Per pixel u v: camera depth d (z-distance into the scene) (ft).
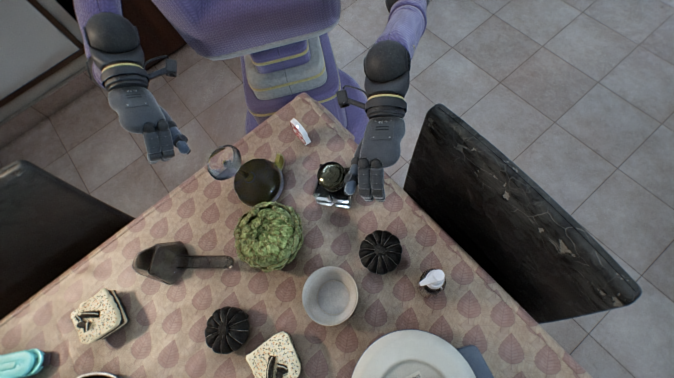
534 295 2.014
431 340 1.749
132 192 5.440
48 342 2.233
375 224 2.291
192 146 5.642
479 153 1.798
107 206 2.637
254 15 2.699
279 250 2.027
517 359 1.916
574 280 1.669
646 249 4.327
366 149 1.706
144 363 2.121
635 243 4.367
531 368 1.893
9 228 2.251
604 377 3.880
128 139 5.836
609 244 4.396
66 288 2.357
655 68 5.260
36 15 5.156
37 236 2.404
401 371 1.716
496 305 2.030
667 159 4.721
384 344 1.763
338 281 2.164
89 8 2.308
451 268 2.135
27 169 2.088
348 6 6.434
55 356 2.195
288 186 2.463
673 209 4.470
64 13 5.407
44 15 5.215
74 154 5.840
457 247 2.179
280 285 2.209
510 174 1.719
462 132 1.834
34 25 5.222
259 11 2.678
